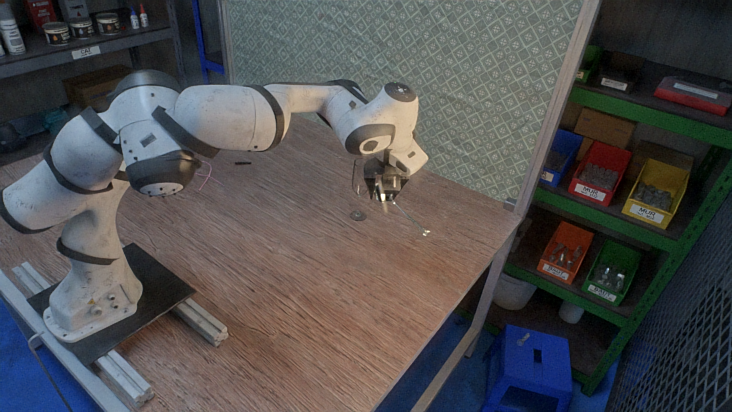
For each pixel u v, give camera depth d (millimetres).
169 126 714
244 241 1415
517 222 1594
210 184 1647
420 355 2140
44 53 1989
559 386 1717
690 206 1653
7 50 1987
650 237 1540
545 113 1440
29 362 1961
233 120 726
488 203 1675
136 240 1383
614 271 1889
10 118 2418
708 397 1154
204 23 3162
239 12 2073
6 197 844
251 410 981
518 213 1632
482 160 1658
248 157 1814
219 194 1602
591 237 1945
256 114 746
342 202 1616
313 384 1042
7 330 2082
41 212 858
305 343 1130
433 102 1671
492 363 2131
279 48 2024
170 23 2417
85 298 1031
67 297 1028
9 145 2120
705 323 1374
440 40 1542
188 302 1156
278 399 1006
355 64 1808
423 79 1652
